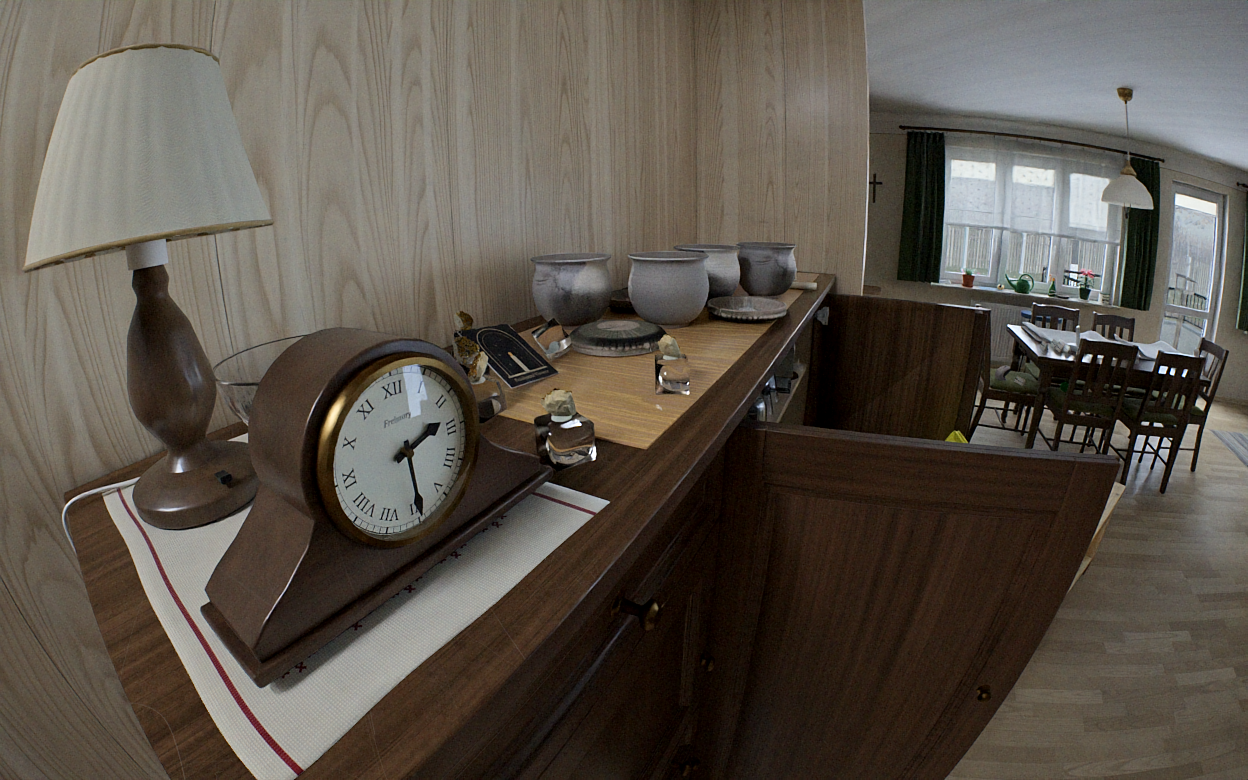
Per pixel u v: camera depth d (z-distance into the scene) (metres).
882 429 1.609
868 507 0.610
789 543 0.668
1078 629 1.342
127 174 0.218
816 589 0.671
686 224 1.773
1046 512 0.503
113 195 0.211
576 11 1.029
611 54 1.190
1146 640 1.120
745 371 0.681
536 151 0.993
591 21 1.088
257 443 0.237
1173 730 0.663
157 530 0.296
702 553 0.622
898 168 4.422
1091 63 1.809
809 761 0.778
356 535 0.234
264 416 0.235
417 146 0.728
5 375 0.253
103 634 0.179
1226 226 2.654
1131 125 2.655
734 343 0.810
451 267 0.836
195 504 0.309
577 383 0.642
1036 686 1.172
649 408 0.559
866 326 1.556
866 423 1.633
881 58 2.667
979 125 3.903
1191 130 2.083
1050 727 0.986
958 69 2.598
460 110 0.793
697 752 0.866
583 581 0.296
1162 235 3.159
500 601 0.276
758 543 0.677
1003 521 0.538
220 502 0.325
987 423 3.276
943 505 0.559
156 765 0.336
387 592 0.256
